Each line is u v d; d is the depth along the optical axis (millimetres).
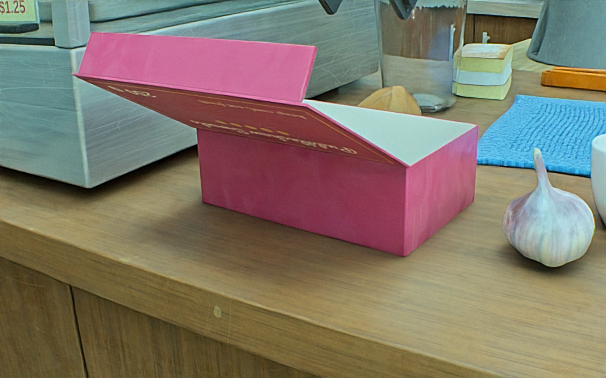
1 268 554
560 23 1146
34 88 509
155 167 592
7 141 552
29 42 505
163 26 564
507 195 501
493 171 552
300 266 407
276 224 467
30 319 552
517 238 383
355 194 421
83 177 507
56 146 515
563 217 372
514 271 388
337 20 783
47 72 494
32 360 574
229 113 376
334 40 784
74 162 508
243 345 383
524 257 404
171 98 380
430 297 366
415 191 406
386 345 327
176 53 351
